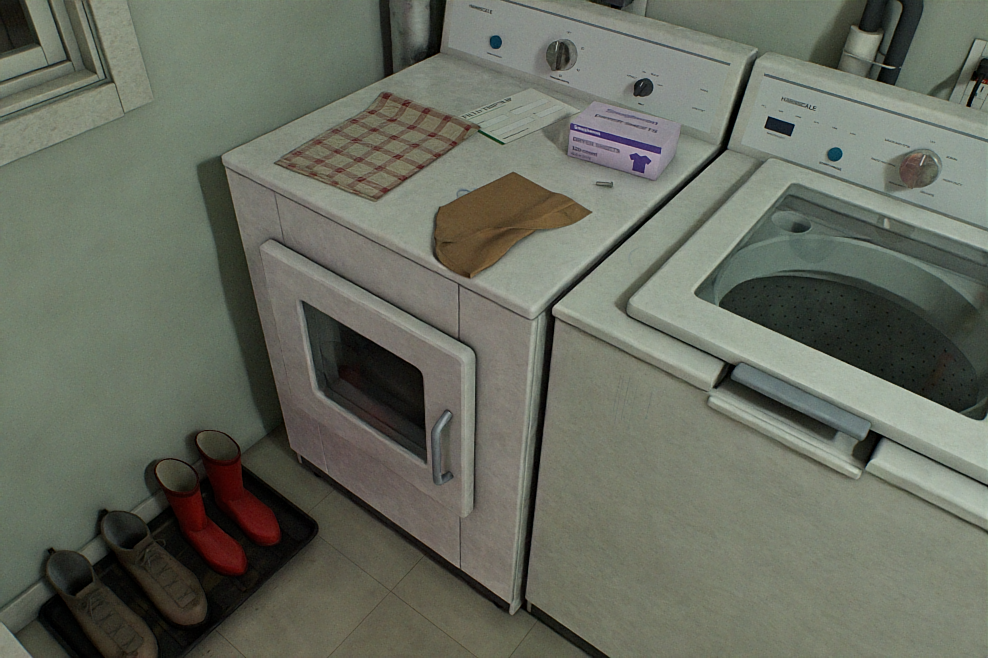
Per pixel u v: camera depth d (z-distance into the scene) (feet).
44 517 5.174
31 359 4.597
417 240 3.850
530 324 3.555
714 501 3.568
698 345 3.273
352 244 4.114
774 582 3.610
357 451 5.483
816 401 3.004
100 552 5.685
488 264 3.675
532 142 4.645
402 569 5.821
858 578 3.260
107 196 4.552
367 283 4.227
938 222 3.953
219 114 4.951
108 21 4.064
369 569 5.814
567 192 4.226
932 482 2.791
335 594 5.652
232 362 6.038
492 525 4.824
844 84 4.155
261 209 4.511
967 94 4.246
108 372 5.104
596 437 3.860
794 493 3.230
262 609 5.547
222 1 4.616
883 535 3.051
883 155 4.151
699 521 3.712
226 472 5.655
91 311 4.799
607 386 3.604
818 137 4.317
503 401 4.022
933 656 3.228
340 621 5.495
